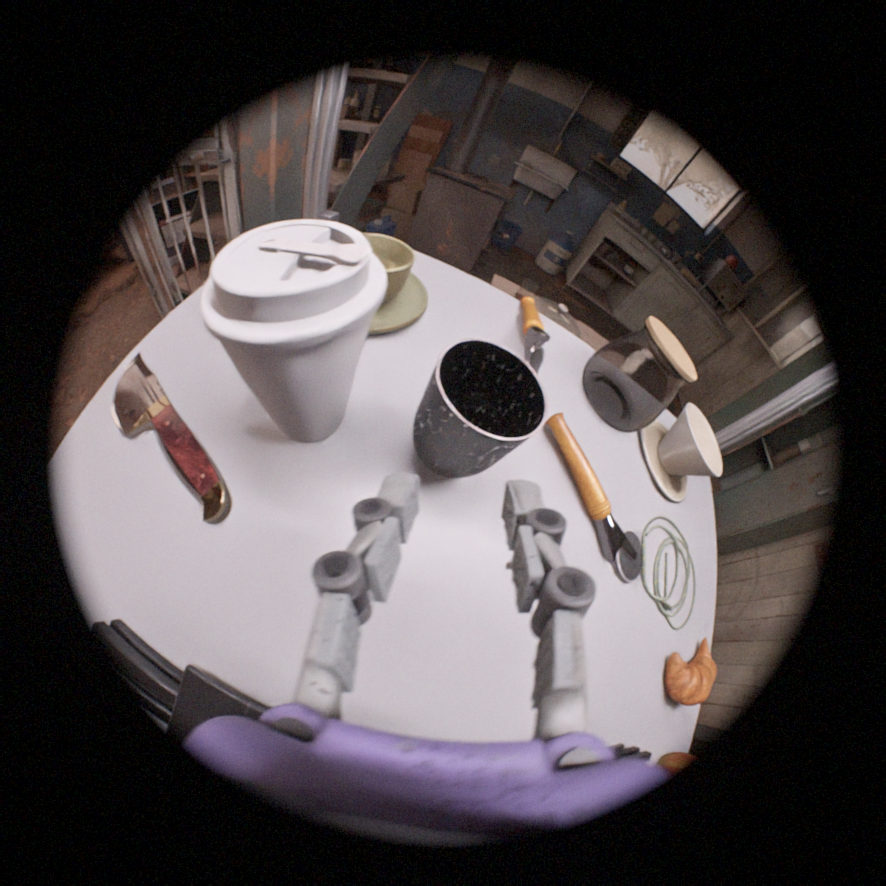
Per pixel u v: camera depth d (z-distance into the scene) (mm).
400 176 1292
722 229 1144
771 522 741
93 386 578
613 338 2054
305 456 200
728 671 726
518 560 70
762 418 302
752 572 921
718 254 1347
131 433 137
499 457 167
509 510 90
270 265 84
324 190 289
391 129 540
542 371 334
